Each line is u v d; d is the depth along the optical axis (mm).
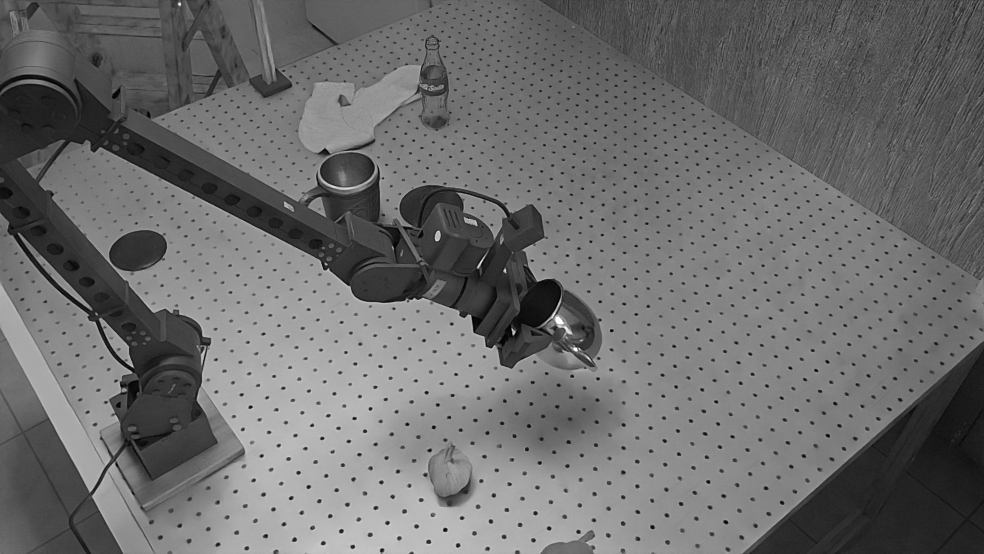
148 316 1023
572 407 1238
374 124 1664
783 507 1136
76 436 1205
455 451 1146
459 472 1120
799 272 1415
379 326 1335
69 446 1195
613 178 1567
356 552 1092
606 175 1572
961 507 2043
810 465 1178
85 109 805
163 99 2200
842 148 1502
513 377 1272
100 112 811
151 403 1063
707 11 1604
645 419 1225
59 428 1214
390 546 1097
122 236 1454
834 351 1308
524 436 1206
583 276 1407
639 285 1394
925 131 1367
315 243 999
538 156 1606
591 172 1577
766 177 1571
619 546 1099
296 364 1286
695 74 1696
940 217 1412
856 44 1395
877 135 1437
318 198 1527
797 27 1468
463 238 1018
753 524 1122
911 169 1415
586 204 1521
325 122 1665
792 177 1571
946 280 1405
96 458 1182
